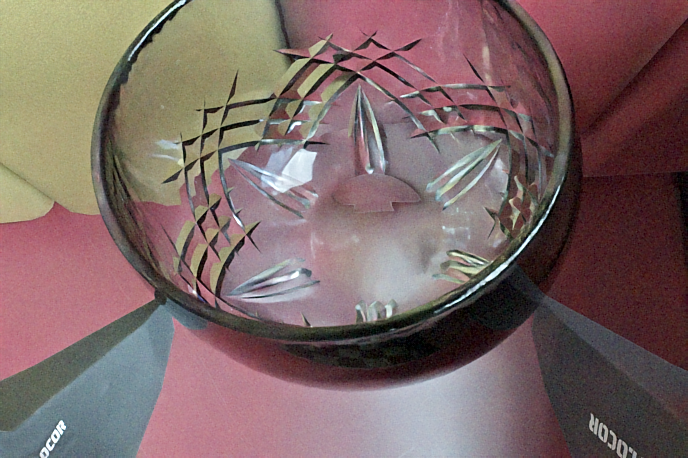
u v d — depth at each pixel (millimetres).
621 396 88
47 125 223
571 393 105
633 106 273
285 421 406
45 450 75
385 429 408
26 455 71
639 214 440
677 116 274
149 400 110
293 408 407
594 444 96
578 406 102
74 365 89
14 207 318
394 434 408
